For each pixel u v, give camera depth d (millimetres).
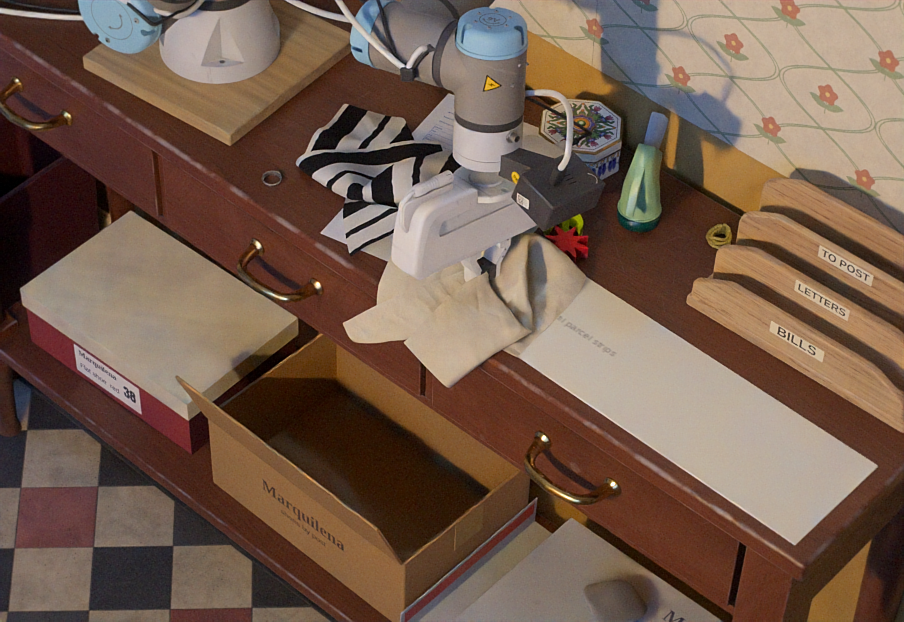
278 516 2661
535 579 2580
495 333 2045
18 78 2440
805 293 2030
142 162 2345
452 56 1945
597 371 2036
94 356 2803
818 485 1943
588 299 2102
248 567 2900
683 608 2554
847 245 2058
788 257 2071
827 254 2032
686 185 2224
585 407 2006
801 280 2025
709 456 1965
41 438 3051
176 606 2851
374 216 2146
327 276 2206
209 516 2710
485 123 1962
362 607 2610
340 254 2140
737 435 1983
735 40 2086
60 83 2337
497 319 2055
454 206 1989
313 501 2574
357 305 2196
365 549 2544
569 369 2037
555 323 2079
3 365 2946
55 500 2972
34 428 3064
